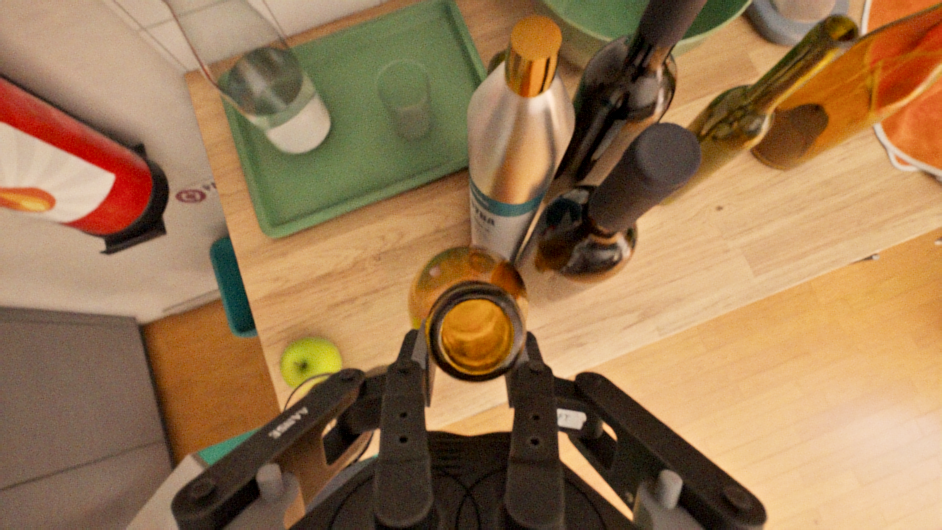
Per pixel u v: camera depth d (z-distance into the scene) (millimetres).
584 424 123
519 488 76
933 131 490
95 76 506
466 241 494
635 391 1325
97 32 459
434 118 518
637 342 469
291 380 417
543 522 70
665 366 1336
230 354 1375
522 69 155
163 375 1369
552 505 73
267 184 507
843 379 1317
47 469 902
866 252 481
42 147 438
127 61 504
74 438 982
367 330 479
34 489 865
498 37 540
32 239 756
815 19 507
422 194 505
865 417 1296
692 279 480
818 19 507
